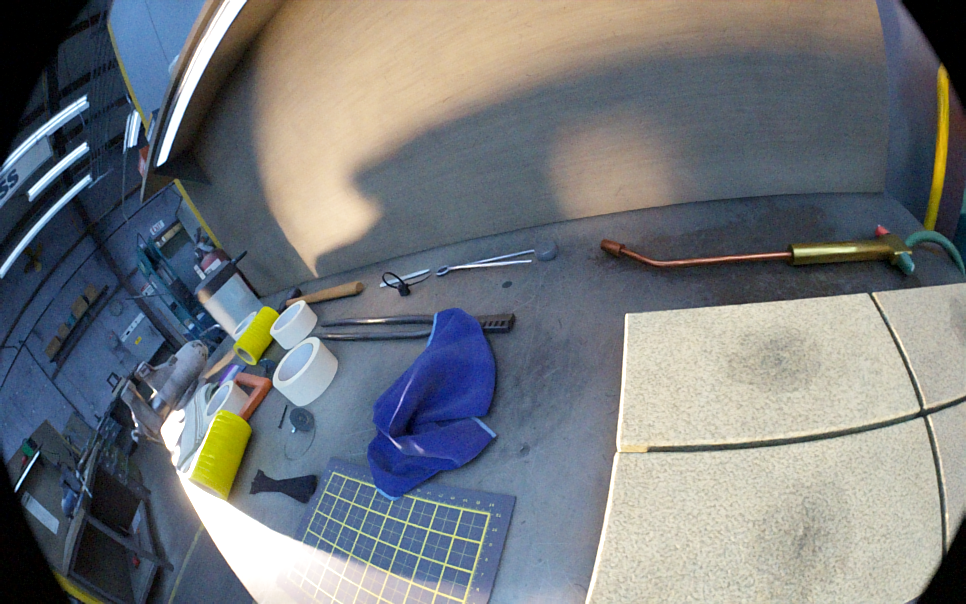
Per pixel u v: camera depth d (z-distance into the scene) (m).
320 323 0.614
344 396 0.421
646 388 0.195
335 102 0.481
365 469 0.307
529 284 0.445
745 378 0.165
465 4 0.322
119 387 3.084
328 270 0.849
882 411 0.093
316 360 0.441
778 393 0.146
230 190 0.731
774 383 0.152
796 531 0.089
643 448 0.173
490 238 0.603
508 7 0.315
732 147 0.353
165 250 5.517
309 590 0.207
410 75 0.422
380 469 0.281
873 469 0.078
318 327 0.631
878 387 0.103
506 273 0.489
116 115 2.306
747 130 0.325
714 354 0.188
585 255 0.444
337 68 0.429
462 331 0.394
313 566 0.229
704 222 0.392
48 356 1.716
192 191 0.790
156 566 0.976
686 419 0.167
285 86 0.467
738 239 0.340
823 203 0.307
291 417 0.377
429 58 0.396
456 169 0.531
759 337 0.179
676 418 0.171
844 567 0.057
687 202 0.442
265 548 0.259
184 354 0.664
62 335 2.075
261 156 0.613
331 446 0.355
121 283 3.447
